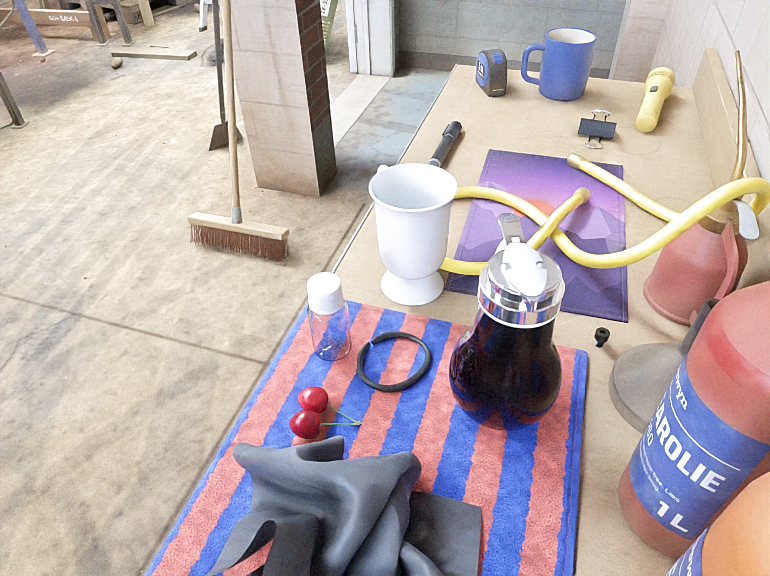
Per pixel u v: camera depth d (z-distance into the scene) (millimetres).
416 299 563
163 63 3613
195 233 2104
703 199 452
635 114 865
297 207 2295
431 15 3131
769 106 618
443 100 924
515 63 3159
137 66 3596
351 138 2723
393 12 3054
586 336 526
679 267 505
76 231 2233
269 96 2090
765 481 214
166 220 2264
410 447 440
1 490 1394
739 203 443
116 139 2825
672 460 323
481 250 624
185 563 377
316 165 2247
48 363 1711
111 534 1302
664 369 434
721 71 811
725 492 303
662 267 527
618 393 458
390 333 523
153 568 376
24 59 3821
